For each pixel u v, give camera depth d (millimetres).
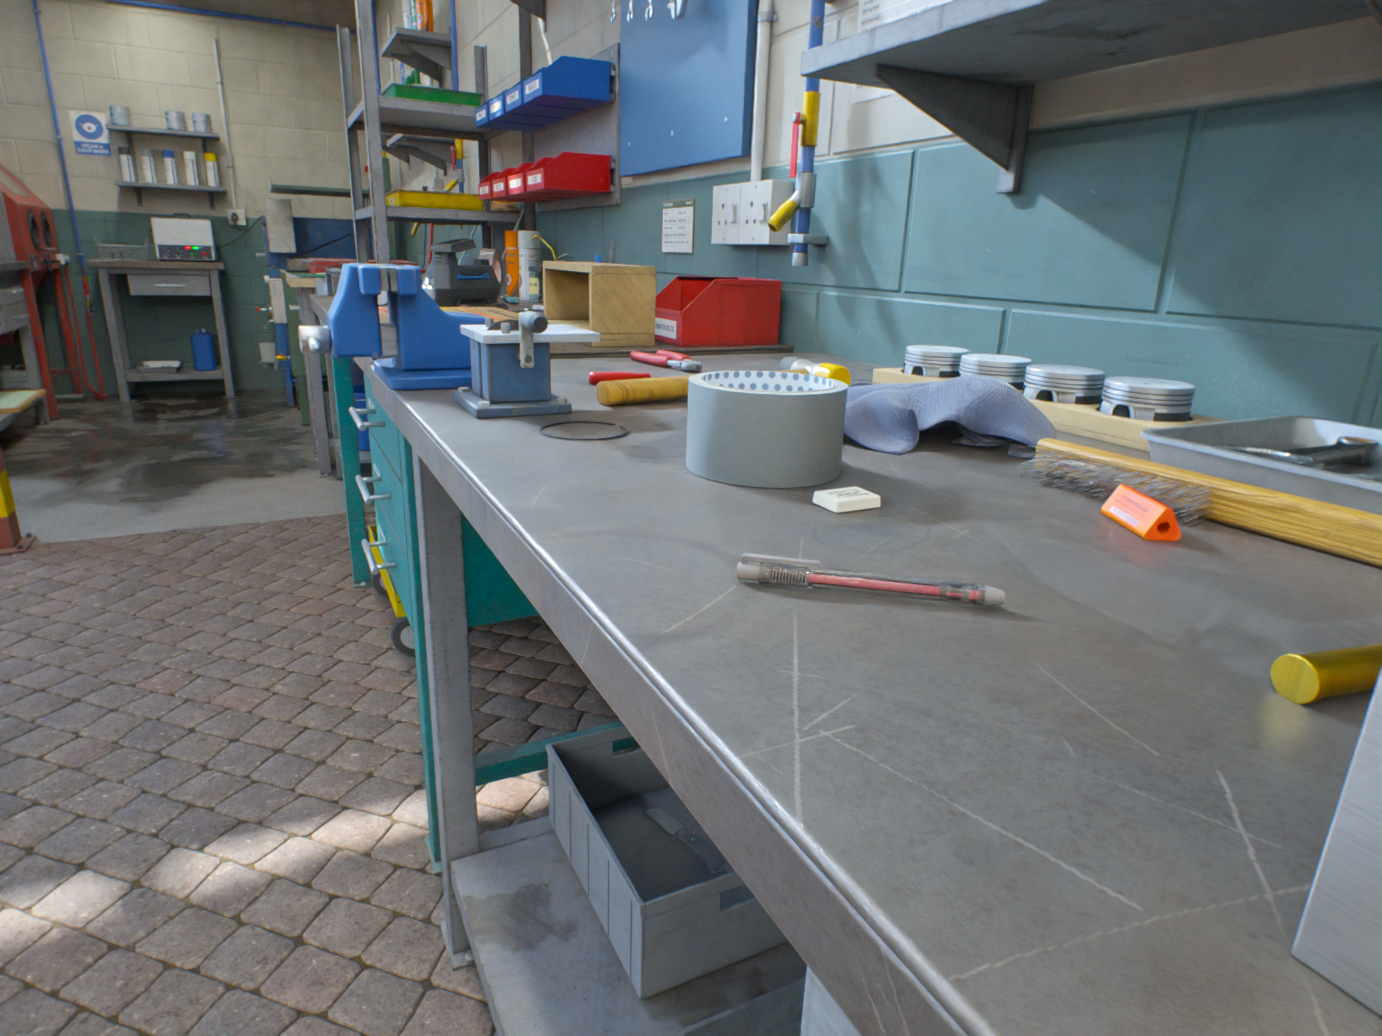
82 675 2044
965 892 201
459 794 1190
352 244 5468
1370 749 166
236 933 1298
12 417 4125
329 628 2344
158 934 1292
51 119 5150
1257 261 758
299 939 1296
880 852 213
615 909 1035
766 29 1388
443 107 2473
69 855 1450
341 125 5856
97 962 1242
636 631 333
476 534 1369
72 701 1933
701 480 560
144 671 2073
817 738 263
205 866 1436
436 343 908
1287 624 361
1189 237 811
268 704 1944
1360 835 170
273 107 5647
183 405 5385
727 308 1385
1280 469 536
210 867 1434
